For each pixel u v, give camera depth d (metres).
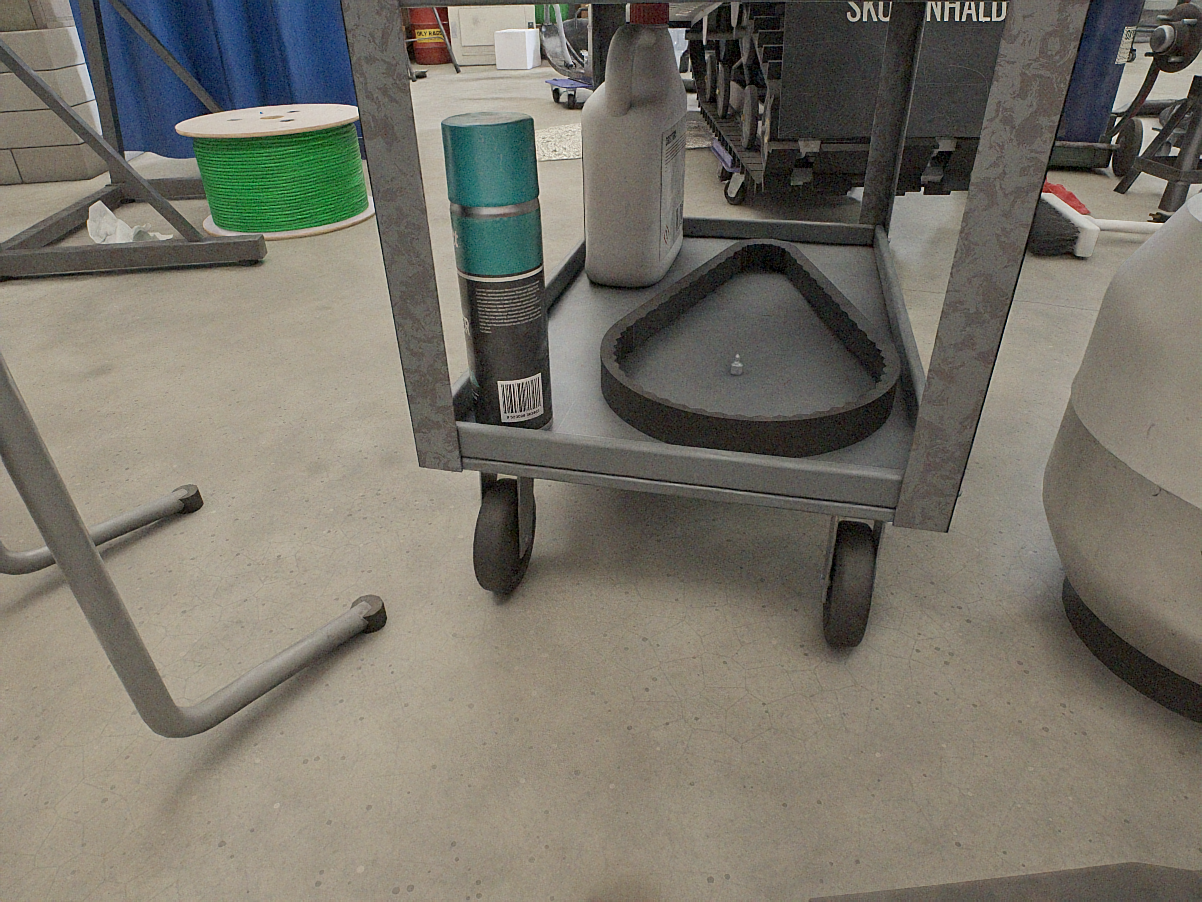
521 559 0.680
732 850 0.471
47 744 0.544
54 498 0.398
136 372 1.075
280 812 0.498
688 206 1.774
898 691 0.573
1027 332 1.132
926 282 1.319
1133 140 1.878
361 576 0.697
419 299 0.520
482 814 0.495
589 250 0.886
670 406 0.583
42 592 0.684
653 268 0.882
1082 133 1.984
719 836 0.479
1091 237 1.382
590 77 3.047
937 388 0.466
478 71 4.505
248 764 0.529
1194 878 0.363
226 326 1.213
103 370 1.084
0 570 0.653
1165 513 0.472
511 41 4.468
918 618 0.637
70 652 0.621
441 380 0.551
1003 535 0.728
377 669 0.602
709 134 2.533
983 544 0.717
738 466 0.533
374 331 1.181
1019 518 0.750
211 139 1.550
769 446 0.573
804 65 1.105
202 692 0.584
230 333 1.188
